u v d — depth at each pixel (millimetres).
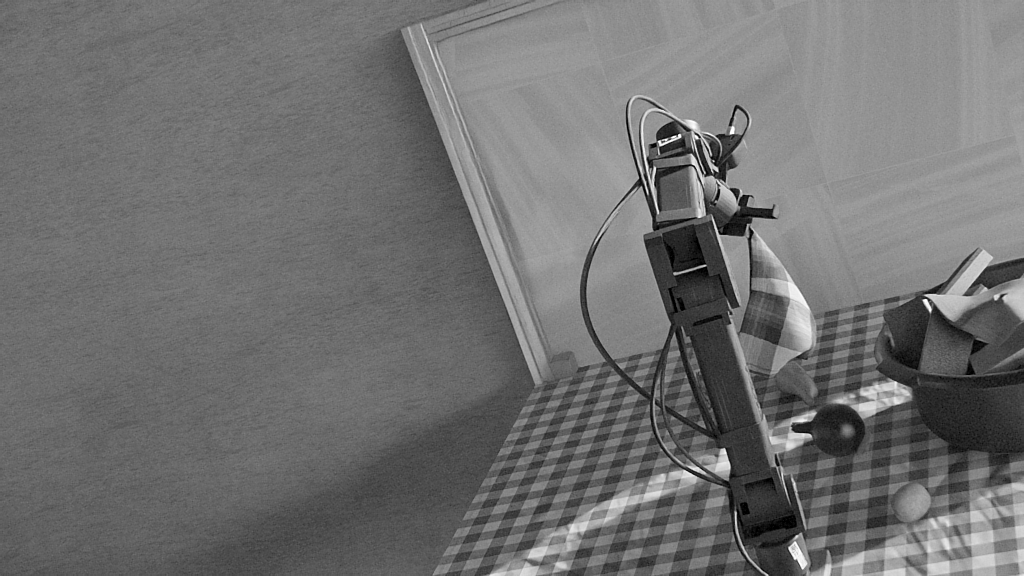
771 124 2514
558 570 2096
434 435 3010
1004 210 2471
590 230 2675
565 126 2610
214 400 3116
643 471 2291
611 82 2557
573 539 2166
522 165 2659
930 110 2438
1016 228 2478
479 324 2883
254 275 2970
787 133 2513
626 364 2721
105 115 2914
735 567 1938
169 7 2787
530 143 2639
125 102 2891
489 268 2830
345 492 3123
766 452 1794
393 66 2718
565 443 2491
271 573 3260
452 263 2846
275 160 2857
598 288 2716
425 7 2658
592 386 2680
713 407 1795
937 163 2469
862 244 2556
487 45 2588
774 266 2174
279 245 2928
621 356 2759
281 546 3223
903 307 2072
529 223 2700
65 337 3151
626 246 2670
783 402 2343
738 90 2506
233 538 3249
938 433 2023
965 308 1999
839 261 2579
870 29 2411
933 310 2024
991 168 2449
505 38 2575
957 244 2514
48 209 3035
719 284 1756
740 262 2626
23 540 3409
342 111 2780
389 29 2692
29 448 3297
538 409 2669
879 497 1974
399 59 2710
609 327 2741
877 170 2499
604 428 2492
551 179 2656
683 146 1939
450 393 2961
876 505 1958
